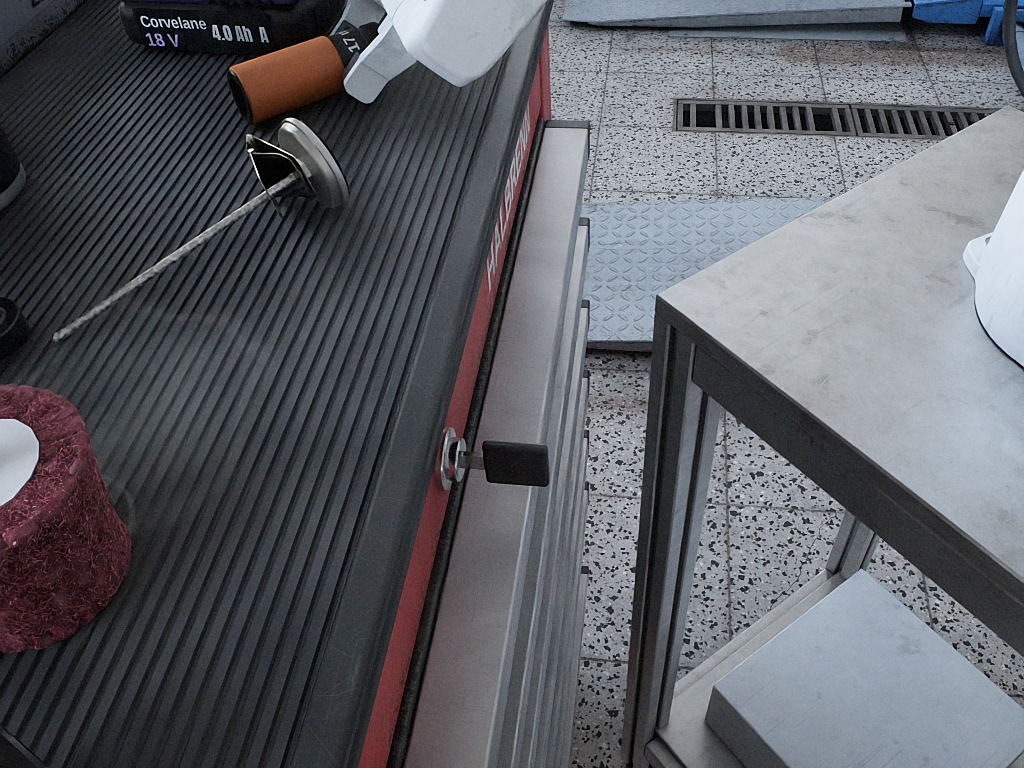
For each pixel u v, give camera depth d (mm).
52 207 423
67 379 339
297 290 367
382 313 355
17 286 383
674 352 623
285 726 239
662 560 781
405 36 392
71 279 384
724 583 1375
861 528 1119
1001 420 504
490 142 430
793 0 2639
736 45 2614
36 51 553
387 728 297
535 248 506
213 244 393
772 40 2626
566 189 545
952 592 484
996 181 667
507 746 390
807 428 524
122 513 292
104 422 321
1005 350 540
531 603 439
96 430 320
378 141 446
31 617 247
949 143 706
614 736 1219
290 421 318
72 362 345
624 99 2424
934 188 664
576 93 2461
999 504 465
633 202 2009
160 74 517
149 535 285
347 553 277
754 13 2615
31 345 354
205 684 249
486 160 419
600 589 1381
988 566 449
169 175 437
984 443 493
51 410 255
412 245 384
